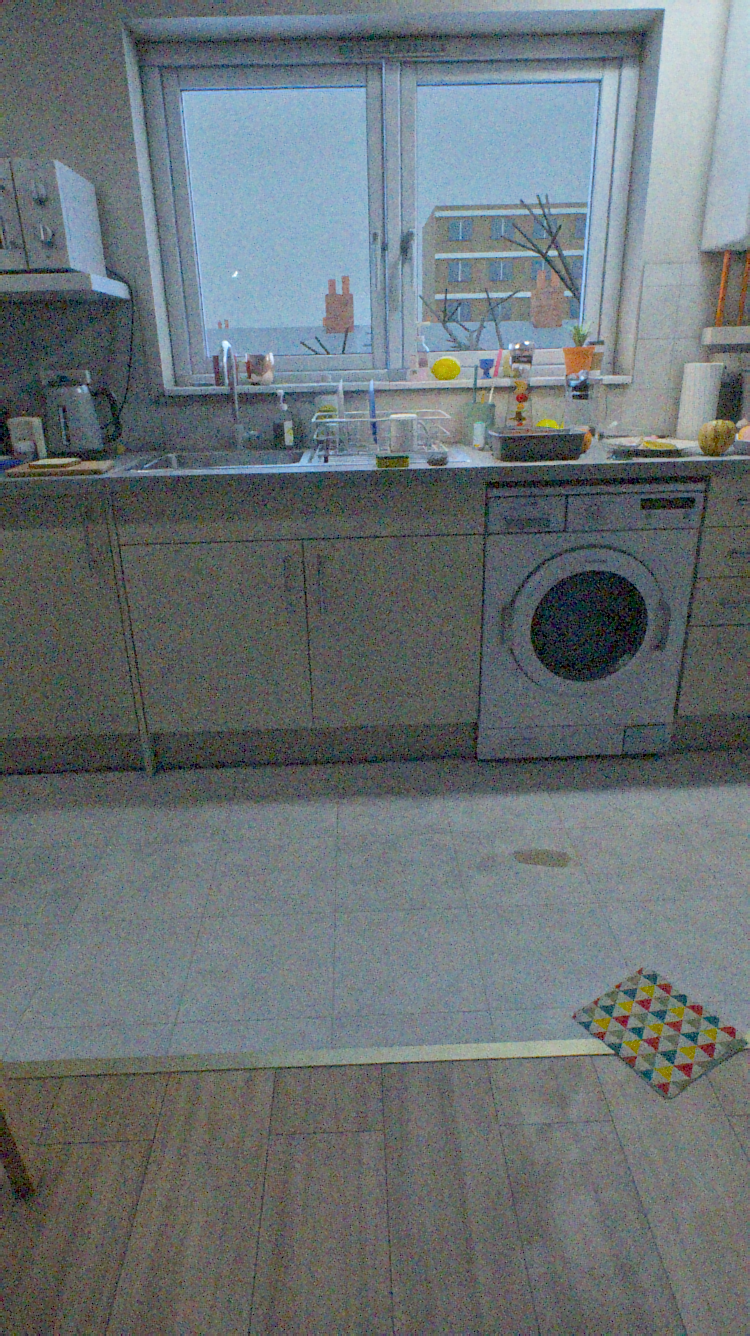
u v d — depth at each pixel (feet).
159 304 8.035
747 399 7.876
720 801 7.147
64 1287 3.522
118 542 6.924
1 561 6.934
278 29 7.257
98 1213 3.824
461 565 7.062
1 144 7.279
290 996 5.093
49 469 6.705
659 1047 4.628
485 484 6.792
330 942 5.553
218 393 8.108
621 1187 3.880
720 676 7.556
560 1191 3.869
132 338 7.863
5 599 7.069
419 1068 4.555
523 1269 3.544
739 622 7.346
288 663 7.383
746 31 6.730
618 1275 3.511
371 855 6.507
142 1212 3.823
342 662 7.394
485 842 6.640
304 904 5.946
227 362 7.821
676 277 7.842
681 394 8.065
